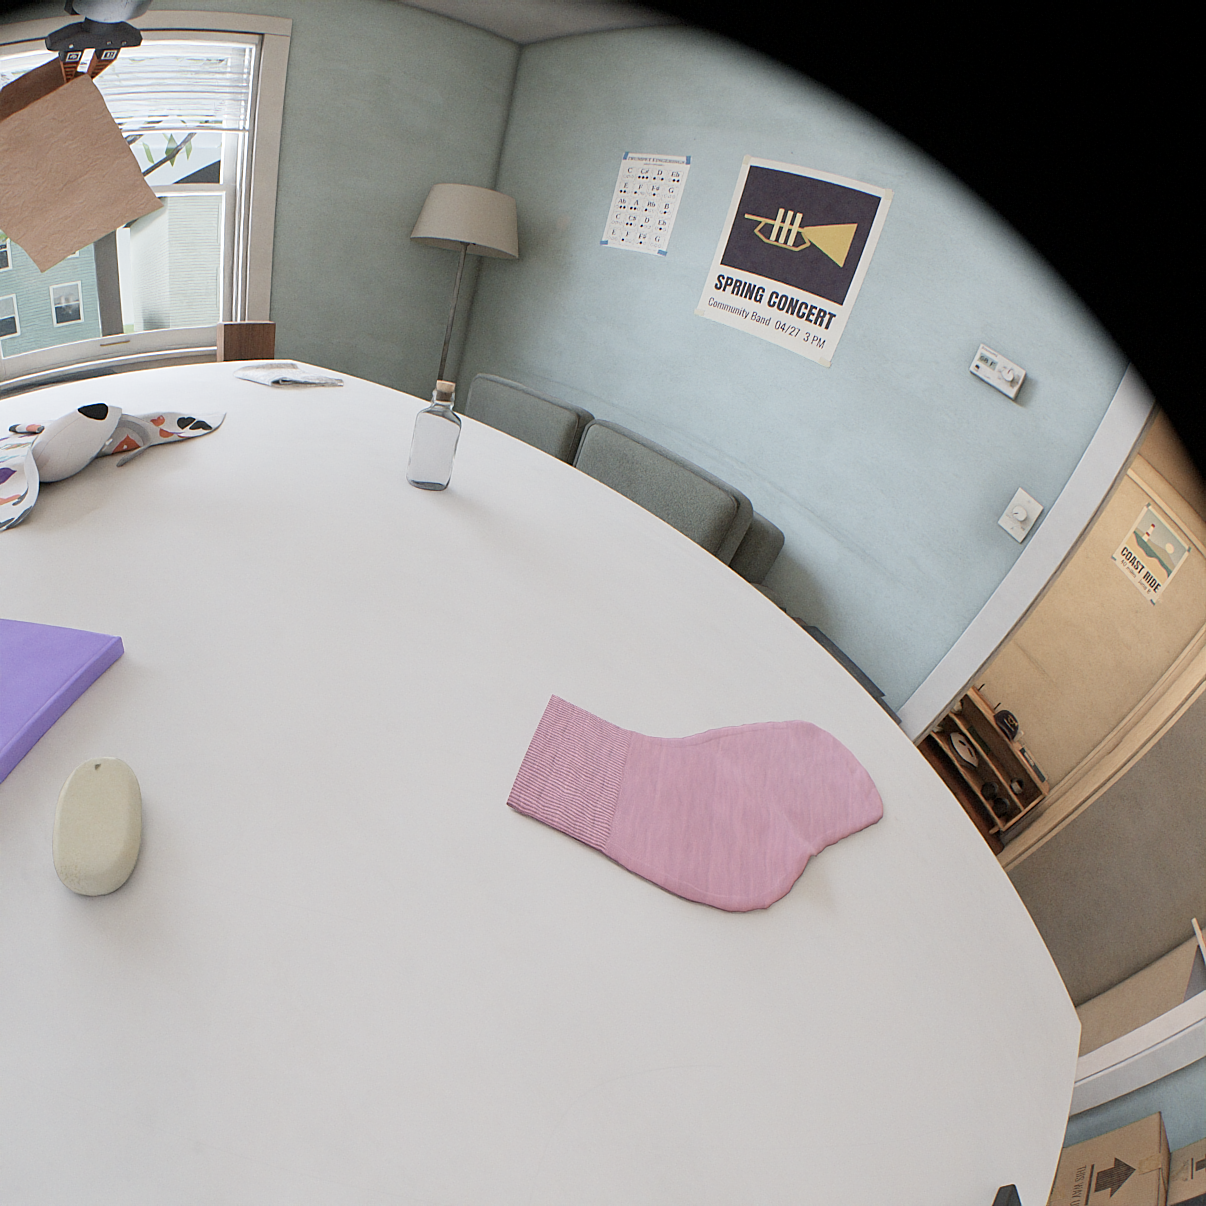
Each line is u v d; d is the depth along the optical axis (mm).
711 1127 154
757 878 205
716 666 297
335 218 915
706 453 1021
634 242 682
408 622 269
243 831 193
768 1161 148
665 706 261
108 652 228
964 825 275
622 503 470
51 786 197
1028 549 376
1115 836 719
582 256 847
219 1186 138
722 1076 163
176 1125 145
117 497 351
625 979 178
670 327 830
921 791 281
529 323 1207
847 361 498
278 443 445
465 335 1471
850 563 829
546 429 1164
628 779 223
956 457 421
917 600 709
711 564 414
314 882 186
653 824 212
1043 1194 130
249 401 578
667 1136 152
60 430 311
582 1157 148
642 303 836
